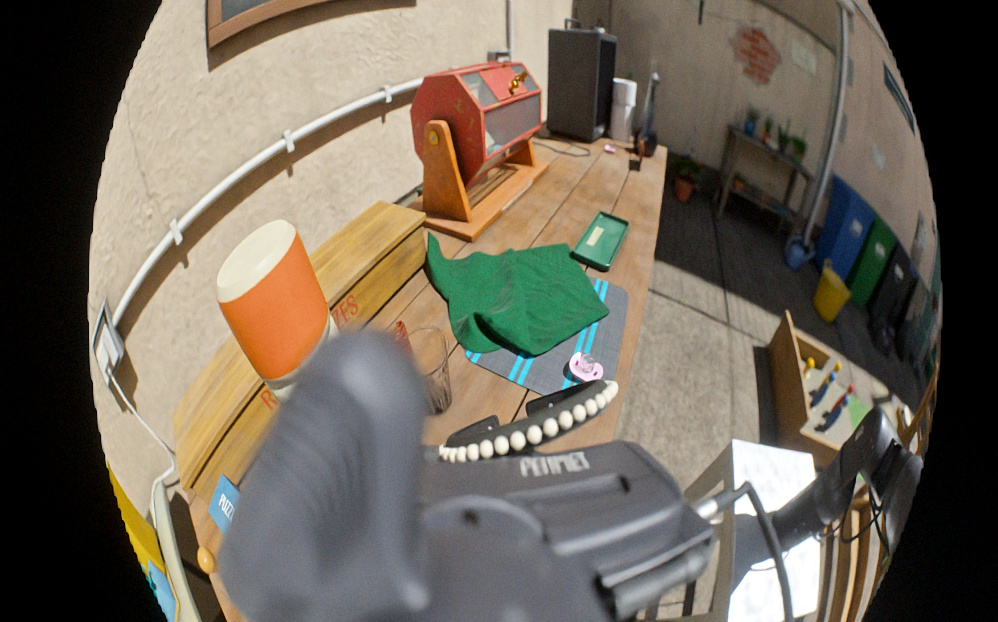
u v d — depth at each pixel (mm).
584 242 651
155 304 228
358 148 654
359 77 575
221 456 235
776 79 1620
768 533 80
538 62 1360
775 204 2109
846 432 817
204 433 219
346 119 589
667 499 94
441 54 791
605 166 995
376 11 529
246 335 134
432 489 114
